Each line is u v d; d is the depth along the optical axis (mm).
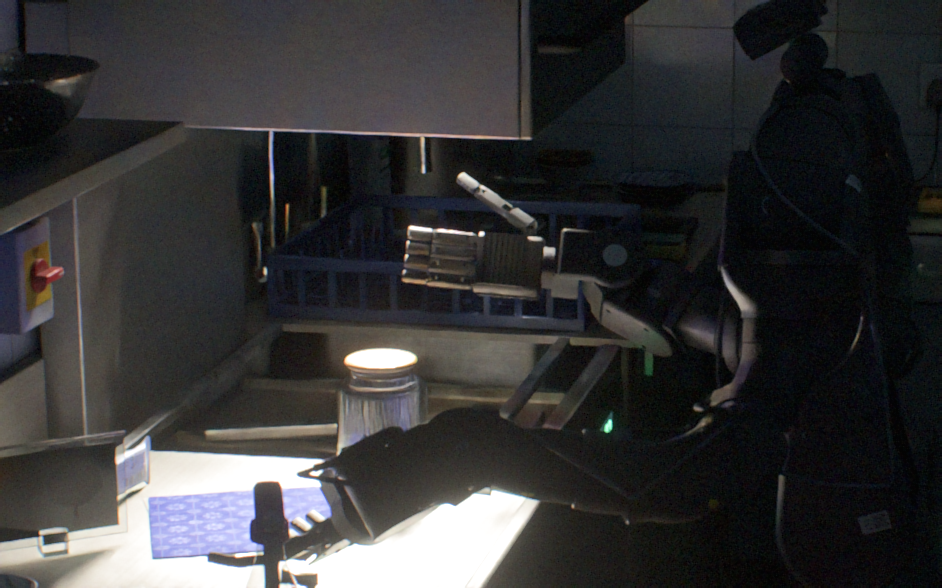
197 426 3612
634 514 2507
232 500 3002
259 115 3086
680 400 4672
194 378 3615
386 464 2495
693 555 4649
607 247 3110
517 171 4972
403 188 4570
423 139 3920
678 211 4694
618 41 3598
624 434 2531
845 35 4819
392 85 3054
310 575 2730
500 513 2973
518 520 2906
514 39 3019
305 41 3057
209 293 3663
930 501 4642
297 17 3051
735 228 2555
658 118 4908
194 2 3065
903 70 4819
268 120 3086
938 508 4686
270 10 3054
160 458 3168
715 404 2592
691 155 4915
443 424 2492
